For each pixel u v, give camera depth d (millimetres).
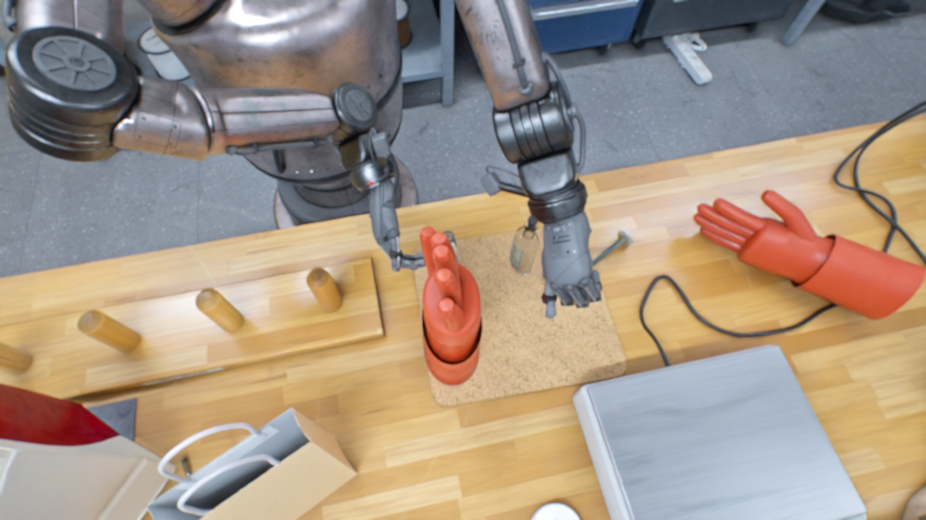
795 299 785
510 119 490
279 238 826
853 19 2390
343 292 764
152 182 1963
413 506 649
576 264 538
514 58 441
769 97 2194
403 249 818
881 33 2380
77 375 704
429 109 2147
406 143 2062
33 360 713
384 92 874
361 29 757
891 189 880
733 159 907
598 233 835
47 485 455
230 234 1861
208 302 654
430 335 623
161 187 1953
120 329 682
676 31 2177
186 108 505
